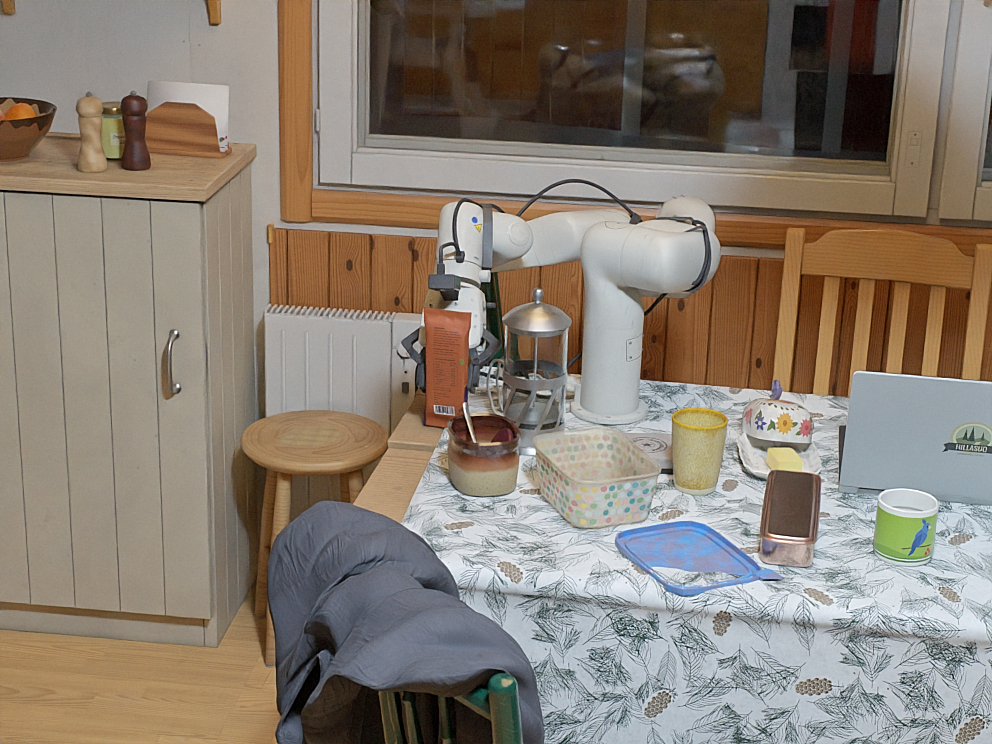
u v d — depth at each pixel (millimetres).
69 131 3741
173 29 3641
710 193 3592
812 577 2369
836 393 3708
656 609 2322
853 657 2300
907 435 2536
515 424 2736
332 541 2109
